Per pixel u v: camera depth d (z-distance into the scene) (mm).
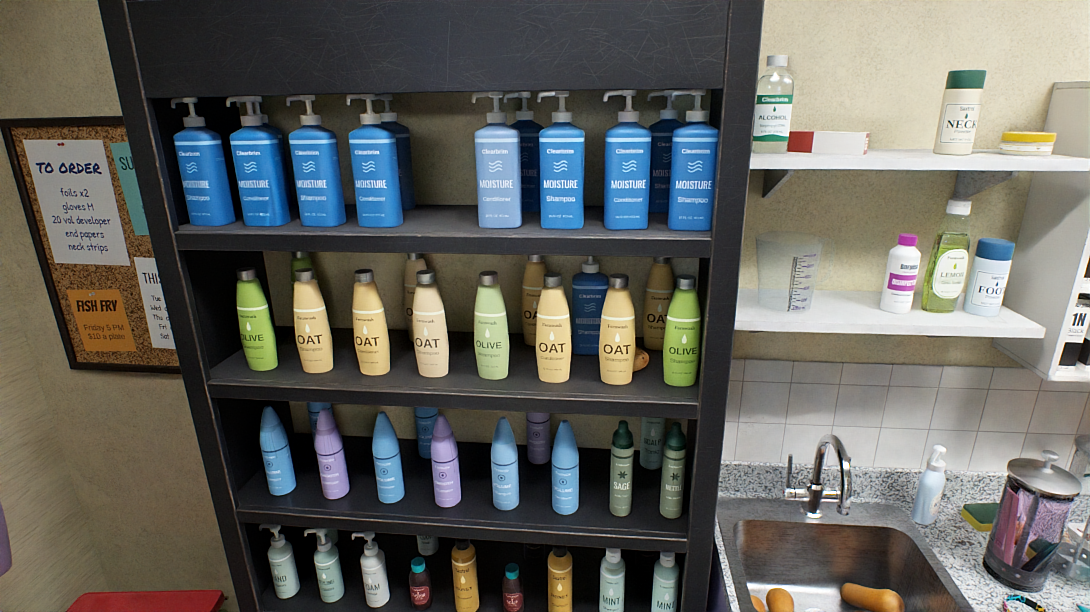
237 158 1015
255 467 1324
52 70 1256
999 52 1059
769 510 1321
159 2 896
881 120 1117
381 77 898
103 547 1701
